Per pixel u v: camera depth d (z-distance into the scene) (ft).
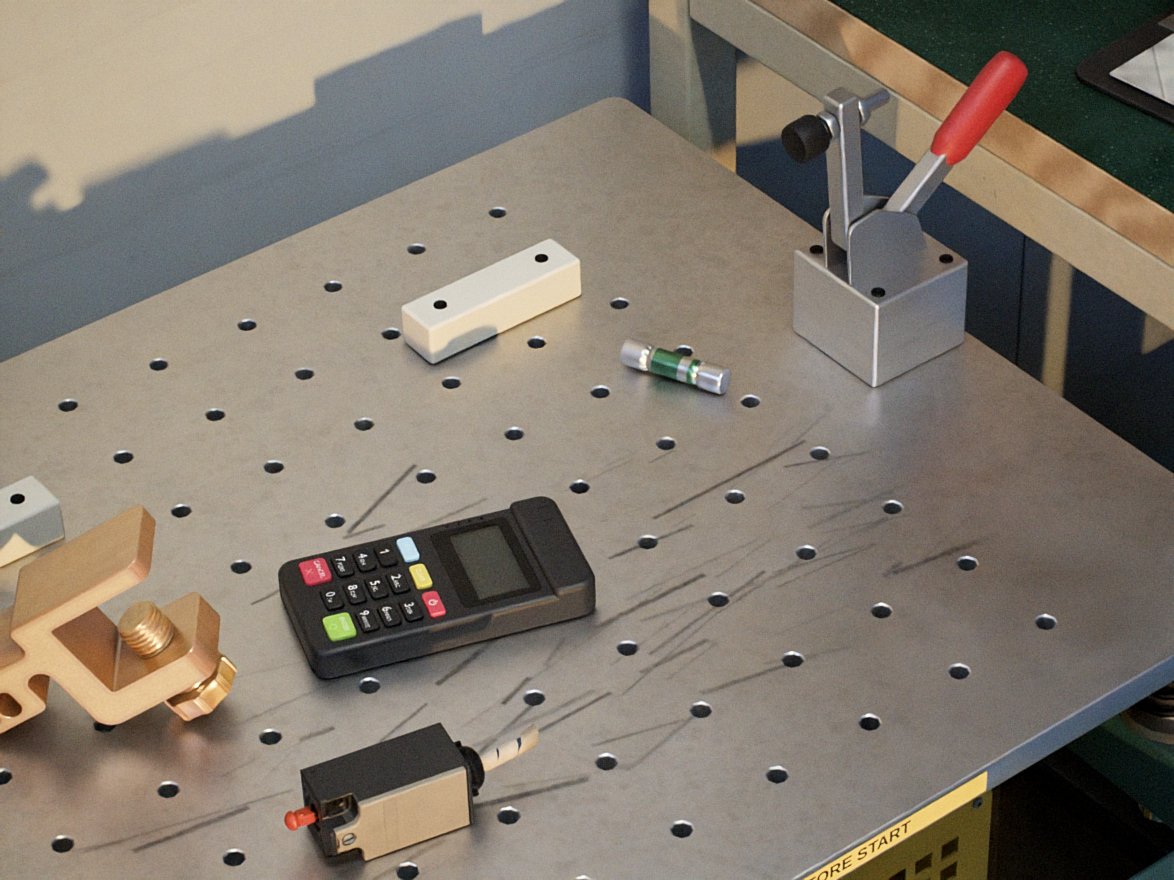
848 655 4.804
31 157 5.653
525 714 4.727
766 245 5.584
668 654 4.816
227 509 5.090
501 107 6.270
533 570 4.884
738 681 4.768
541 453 5.176
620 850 4.518
